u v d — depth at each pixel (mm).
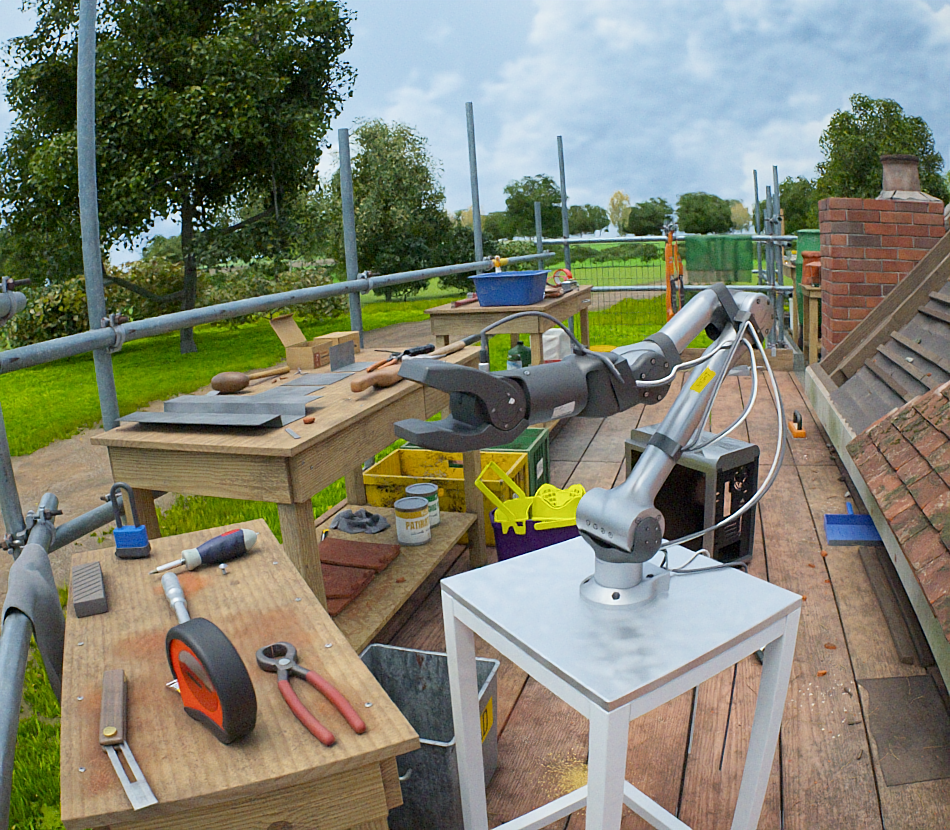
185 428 1603
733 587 923
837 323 3987
